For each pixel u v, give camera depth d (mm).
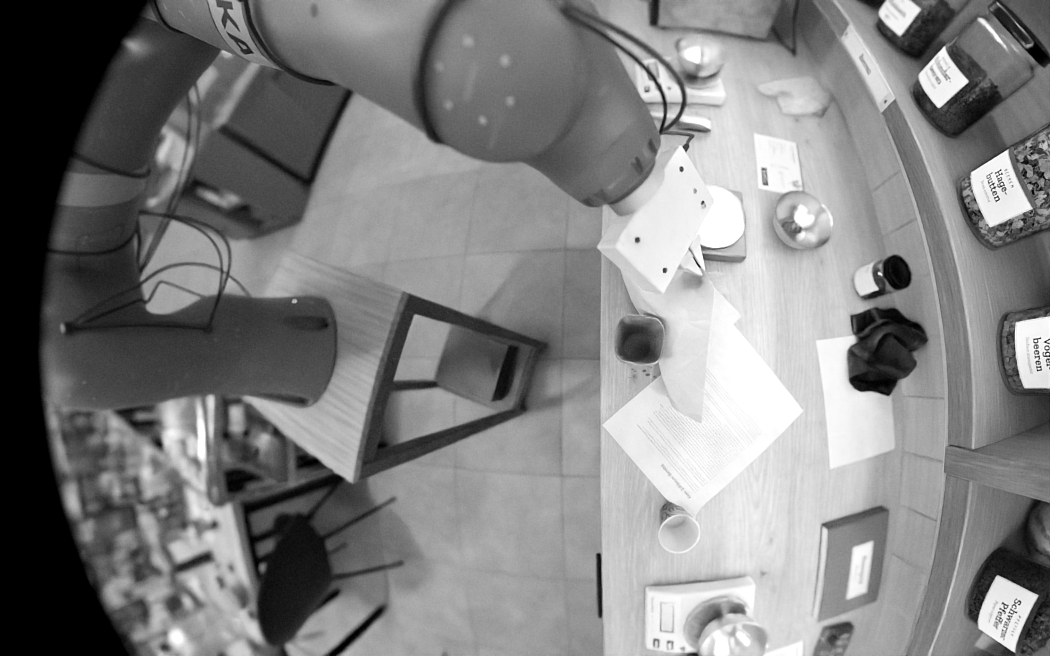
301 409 390
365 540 1195
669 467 410
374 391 404
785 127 490
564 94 119
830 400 422
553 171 188
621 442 414
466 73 95
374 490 1238
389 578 1168
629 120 165
